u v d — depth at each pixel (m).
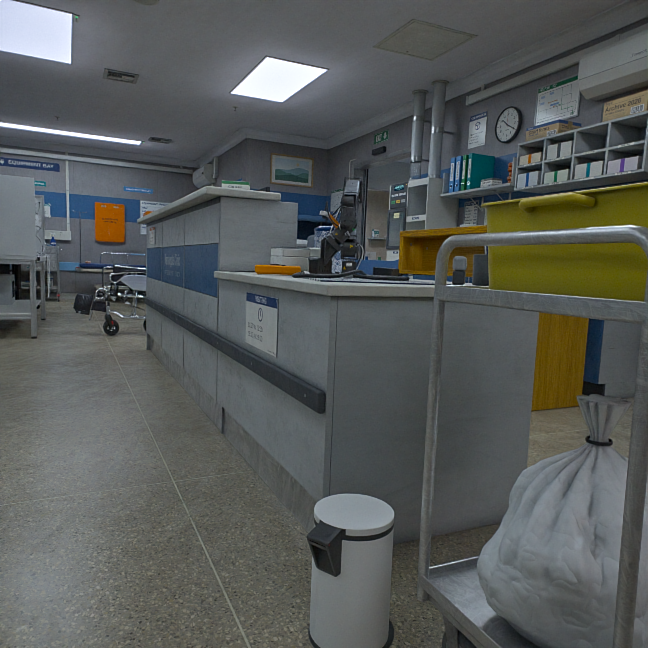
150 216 3.885
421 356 1.543
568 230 0.766
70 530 1.596
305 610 1.268
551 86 4.441
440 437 1.604
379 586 1.116
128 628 1.190
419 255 3.851
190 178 10.317
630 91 3.841
